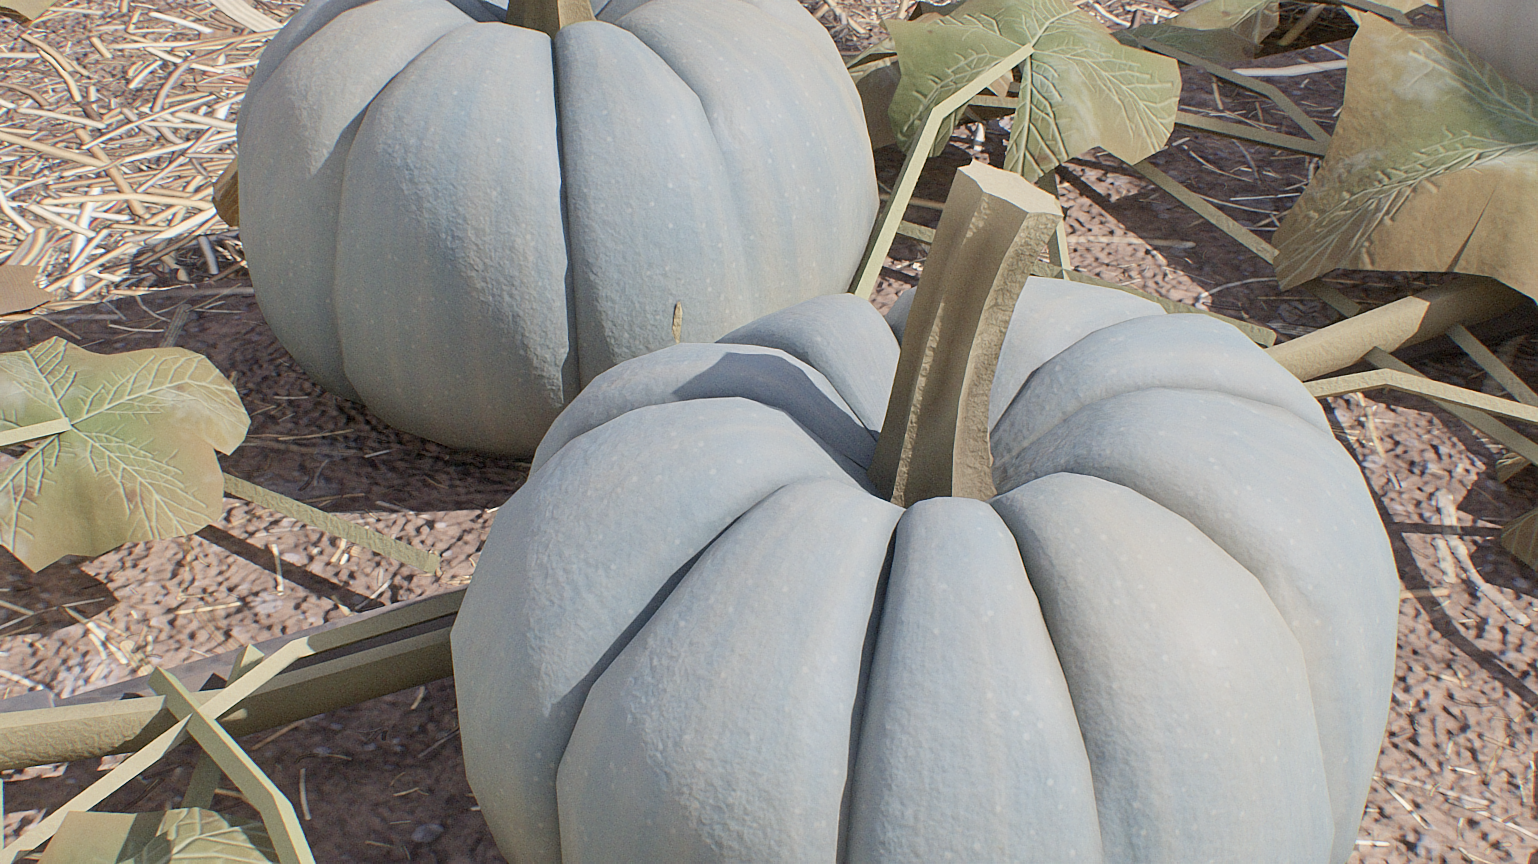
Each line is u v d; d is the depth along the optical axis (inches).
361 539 28.60
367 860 24.82
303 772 25.95
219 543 29.79
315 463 31.36
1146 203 37.50
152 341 34.09
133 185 46.20
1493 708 26.77
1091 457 21.47
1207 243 36.36
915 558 20.02
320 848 24.96
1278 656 20.36
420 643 26.05
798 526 20.36
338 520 28.82
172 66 51.09
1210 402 22.09
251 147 30.58
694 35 29.66
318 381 31.50
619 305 28.54
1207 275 35.52
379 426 32.09
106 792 23.23
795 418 22.28
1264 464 21.45
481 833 25.21
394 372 29.77
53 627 28.29
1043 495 20.62
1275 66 42.25
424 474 31.13
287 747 26.37
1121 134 35.95
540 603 20.98
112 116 48.93
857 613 19.88
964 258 20.91
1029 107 35.27
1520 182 31.98
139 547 29.75
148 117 48.87
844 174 30.38
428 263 28.62
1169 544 20.35
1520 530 29.03
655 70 28.93
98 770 26.15
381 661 25.76
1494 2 38.01
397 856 24.87
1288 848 20.56
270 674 24.28
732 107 29.07
